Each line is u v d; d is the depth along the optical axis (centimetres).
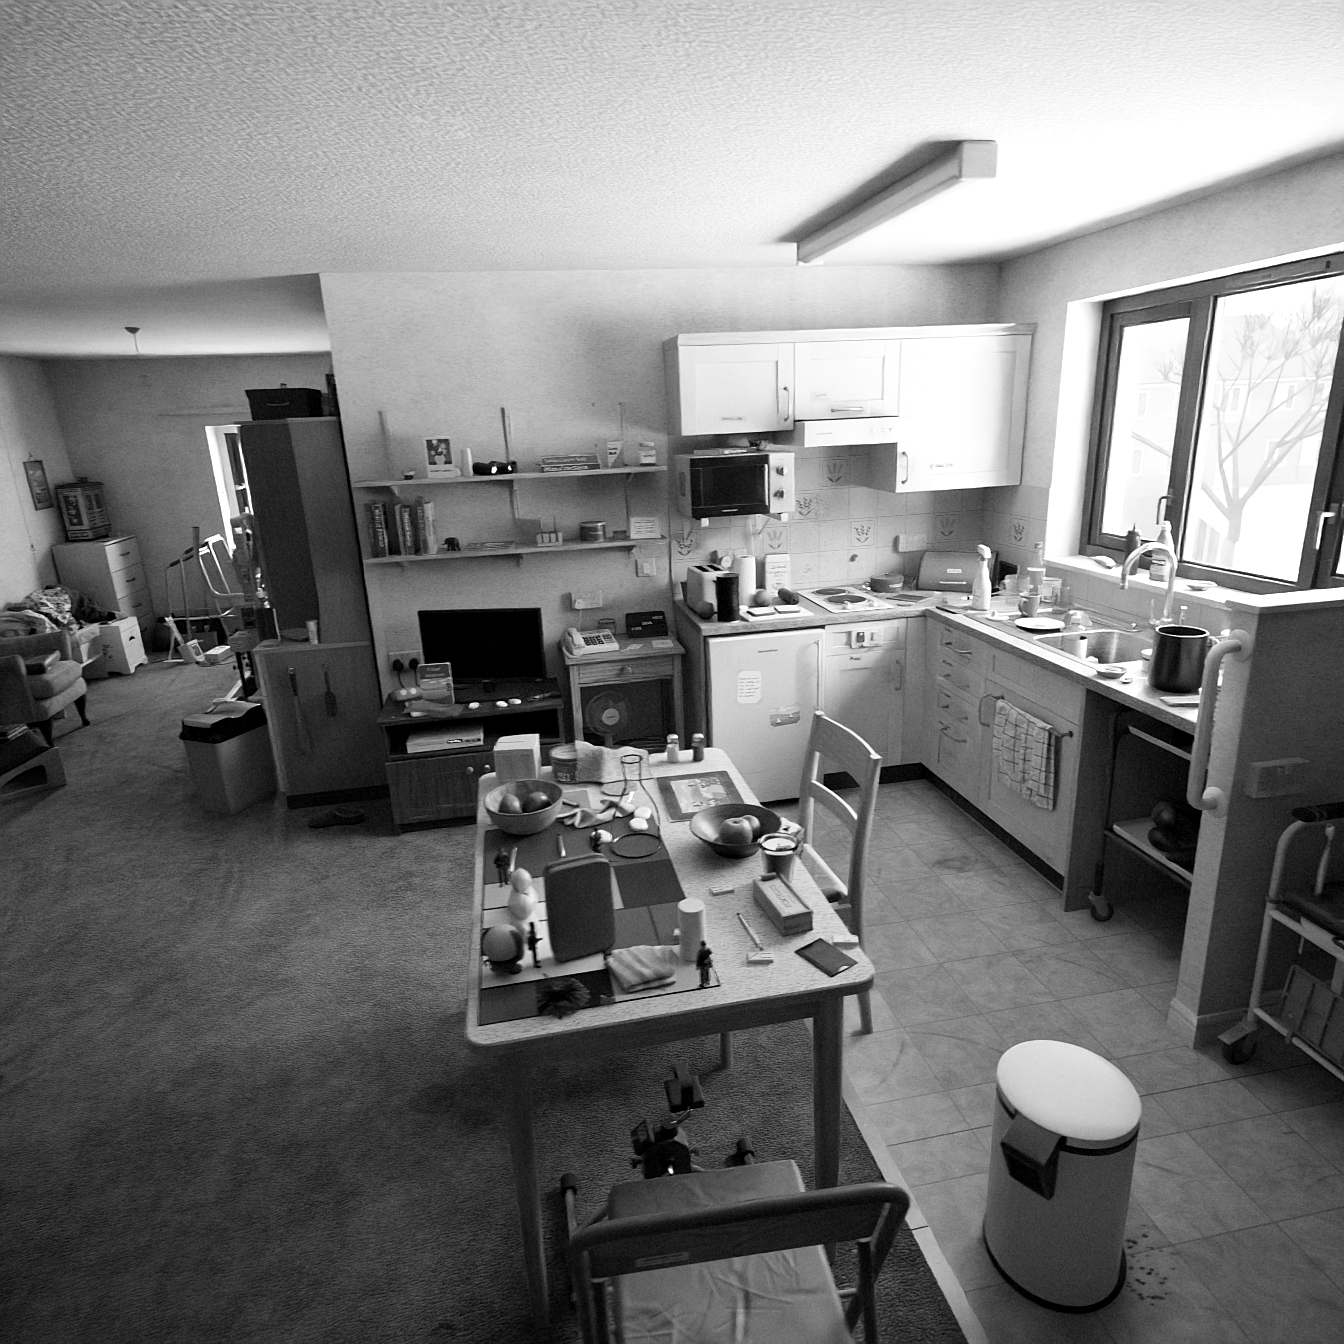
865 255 367.0
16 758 445.7
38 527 660.0
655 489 403.2
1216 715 220.3
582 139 198.9
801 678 375.9
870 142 211.2
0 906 340.0
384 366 366.7
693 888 189.3
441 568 394.2
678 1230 104.3
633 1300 129.9
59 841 392.5
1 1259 193.9
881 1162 206.5
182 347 627.9
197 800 429.4
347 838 382.1
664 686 424.4
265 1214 201.0
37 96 163.4
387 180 225.3
